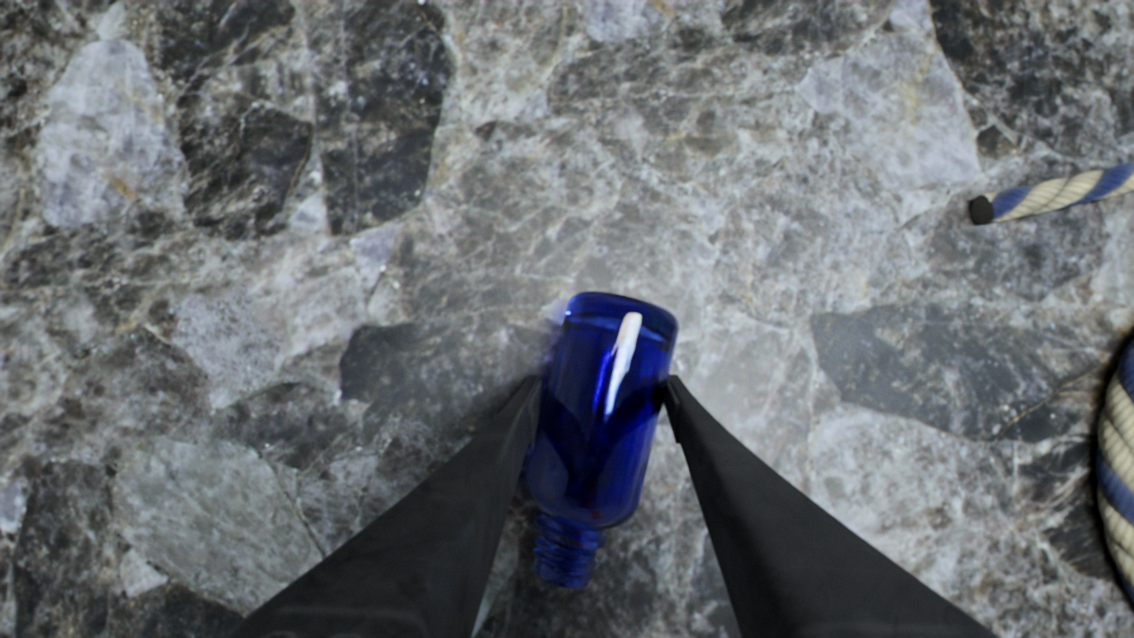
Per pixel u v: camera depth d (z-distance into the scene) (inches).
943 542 6.77
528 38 7.34
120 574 6.74
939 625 2.22
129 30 7.35
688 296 7.04
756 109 7.26
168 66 7.31
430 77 7.30
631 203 7.15
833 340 6.99
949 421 6.90
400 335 7.00
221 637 6.67
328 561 2.80
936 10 7.38
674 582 6.73
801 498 3.34
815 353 6.98
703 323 7.01
